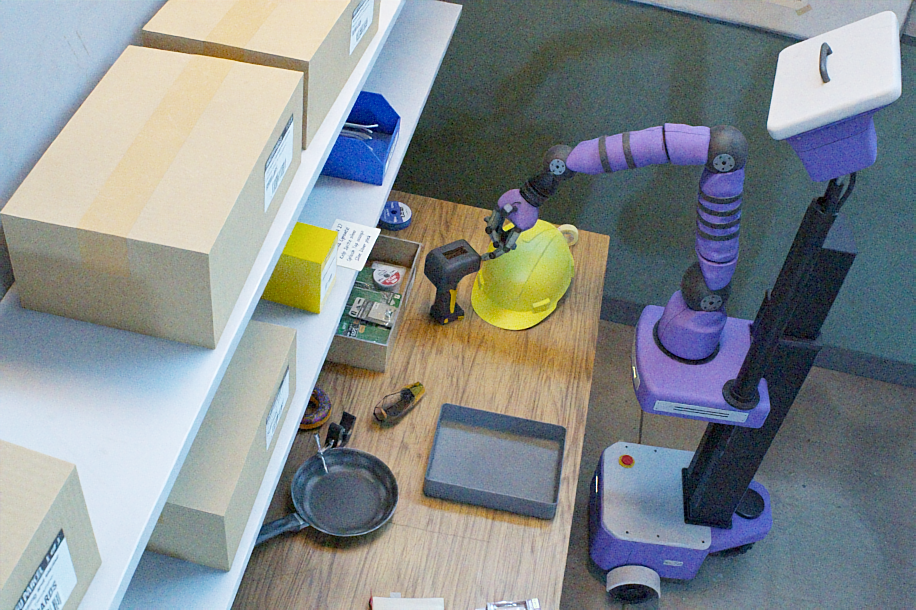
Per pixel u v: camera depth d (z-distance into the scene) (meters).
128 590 1.180
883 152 2.976
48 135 0.998
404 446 2.098
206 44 1.120
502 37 2.986
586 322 2.410
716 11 2.783
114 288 0.925
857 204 3.120
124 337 0.956
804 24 2.750
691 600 2.875
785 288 2.046
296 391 1.428
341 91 1.285
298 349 1.484
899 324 3.404
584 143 2.094
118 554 0.793
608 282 3.541
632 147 2.042
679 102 3.014
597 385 3.431
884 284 3.305
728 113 3.004
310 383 1.441
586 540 2.989
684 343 2.328
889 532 3.108
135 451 0.866
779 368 2.330
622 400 3.395
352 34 1.264
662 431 3.317
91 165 0.944
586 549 2.967
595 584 2.885
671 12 2.823
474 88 3.124
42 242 0.900
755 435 2.498
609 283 3.543
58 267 0.919
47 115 0.985
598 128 3.134
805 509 3.145
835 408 3.469
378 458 2.021
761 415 2.299
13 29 0.878
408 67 2.050
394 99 1.963
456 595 1.865
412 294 2.414
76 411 0.888
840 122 1.636
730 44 2.851
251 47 1.116
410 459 2.076
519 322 2.366
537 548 1.957
